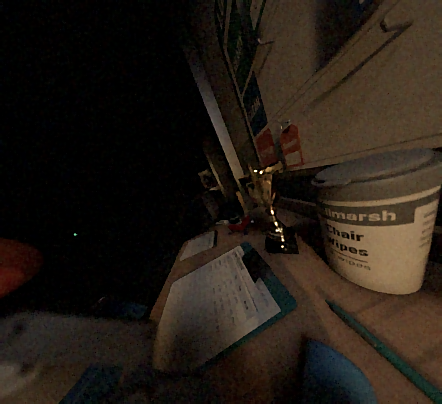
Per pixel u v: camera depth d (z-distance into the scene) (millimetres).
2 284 237
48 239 11471
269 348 155
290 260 261
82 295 2329
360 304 156
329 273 205
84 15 1561
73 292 2704
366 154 188
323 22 168
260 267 260
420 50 116
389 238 123
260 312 192
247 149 634
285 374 132
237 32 322
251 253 313
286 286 215
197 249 485
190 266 406
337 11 152
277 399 120
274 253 299
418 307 135
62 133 2732
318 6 165
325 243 198
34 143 2891
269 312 186
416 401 95
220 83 582
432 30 108
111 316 58
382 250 132
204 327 207
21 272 256
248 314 196
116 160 5127
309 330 154
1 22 1369
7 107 2071
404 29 119
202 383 52
